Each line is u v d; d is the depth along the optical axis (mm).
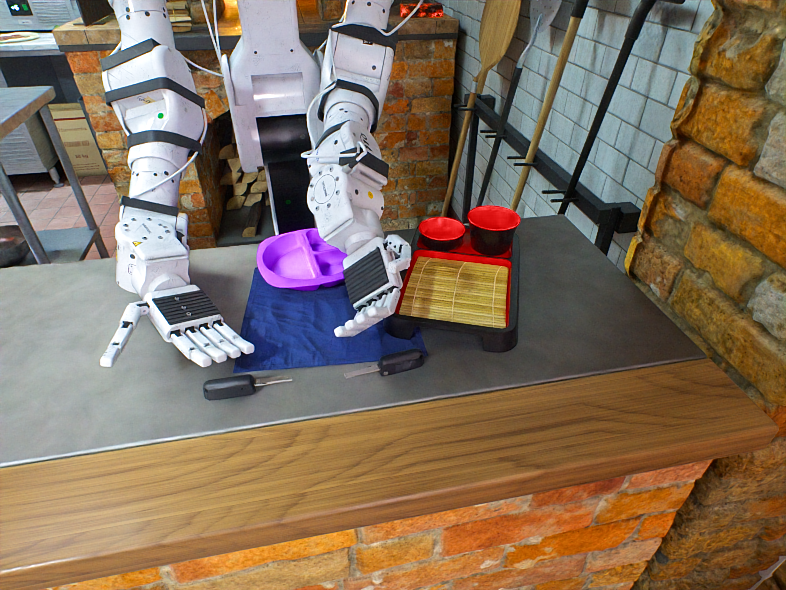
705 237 723
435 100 2507
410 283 811
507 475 550
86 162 3494
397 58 2348
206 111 2328
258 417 613
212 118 2353
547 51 1654
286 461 563
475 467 557
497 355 704
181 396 640
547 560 827
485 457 568
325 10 2212
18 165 3217
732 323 687
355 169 733
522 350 713
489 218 907
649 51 1187
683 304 774
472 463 562
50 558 475
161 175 827
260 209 3014
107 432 594
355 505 521
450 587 817
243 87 1056
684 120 729
